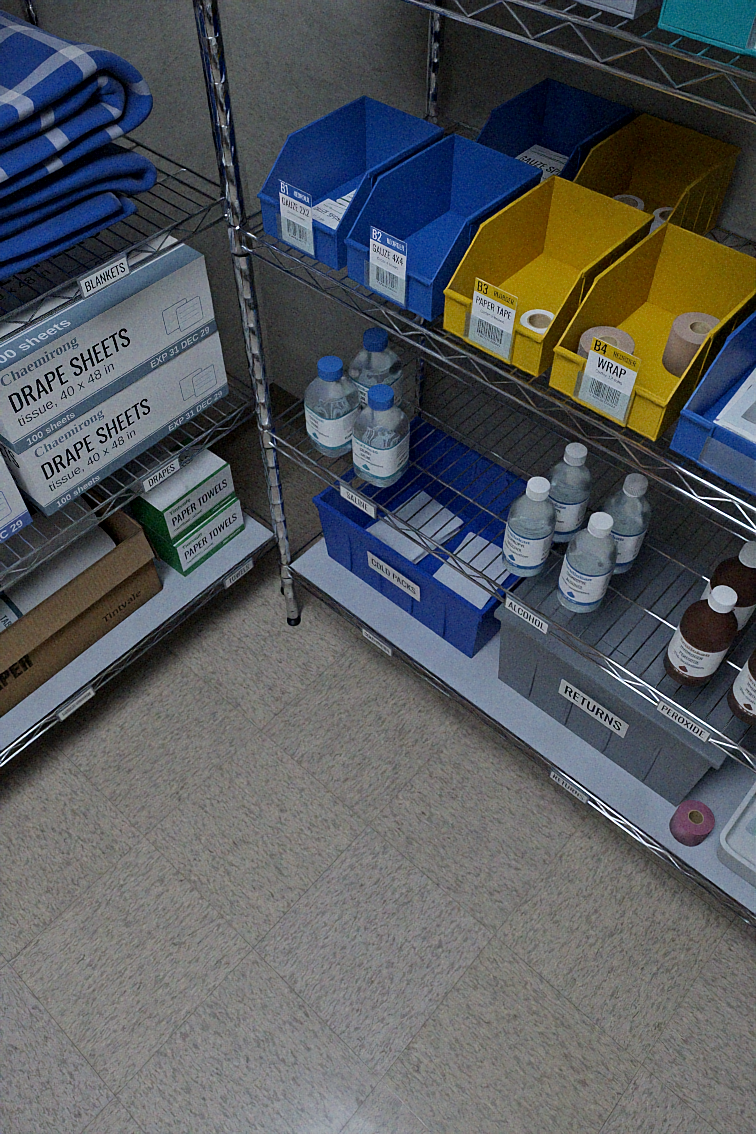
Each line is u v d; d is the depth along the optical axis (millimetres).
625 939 1583
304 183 1222
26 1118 1422
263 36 1626
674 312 1091
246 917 1610
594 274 996
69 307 1280
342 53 1524
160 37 1581
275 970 1555
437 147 1143
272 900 1628
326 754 1806
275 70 1657
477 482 1808
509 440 1837
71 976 1551
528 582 1514
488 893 1633
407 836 1700
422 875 1654
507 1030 1495
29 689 1631
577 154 1147
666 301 1089
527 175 1117
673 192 1225
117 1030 1499
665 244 1043
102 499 1683
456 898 1628
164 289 1336
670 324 1080
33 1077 1457
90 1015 1513
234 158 1152
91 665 1680
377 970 1554
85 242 1381
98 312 1272
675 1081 1448
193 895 1635
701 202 1127
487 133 1210
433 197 1194
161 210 1784
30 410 1267
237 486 2263
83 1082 1452
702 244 1012
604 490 1732
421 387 1857
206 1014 1513
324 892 1636
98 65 1097
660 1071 1457
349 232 1103
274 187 1183
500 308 999
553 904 1621
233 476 2284
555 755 1561
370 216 1114
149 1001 1526
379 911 1615
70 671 1672
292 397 2326
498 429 1840
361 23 1459
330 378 1375
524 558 1287
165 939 1588
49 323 1257
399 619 1740
